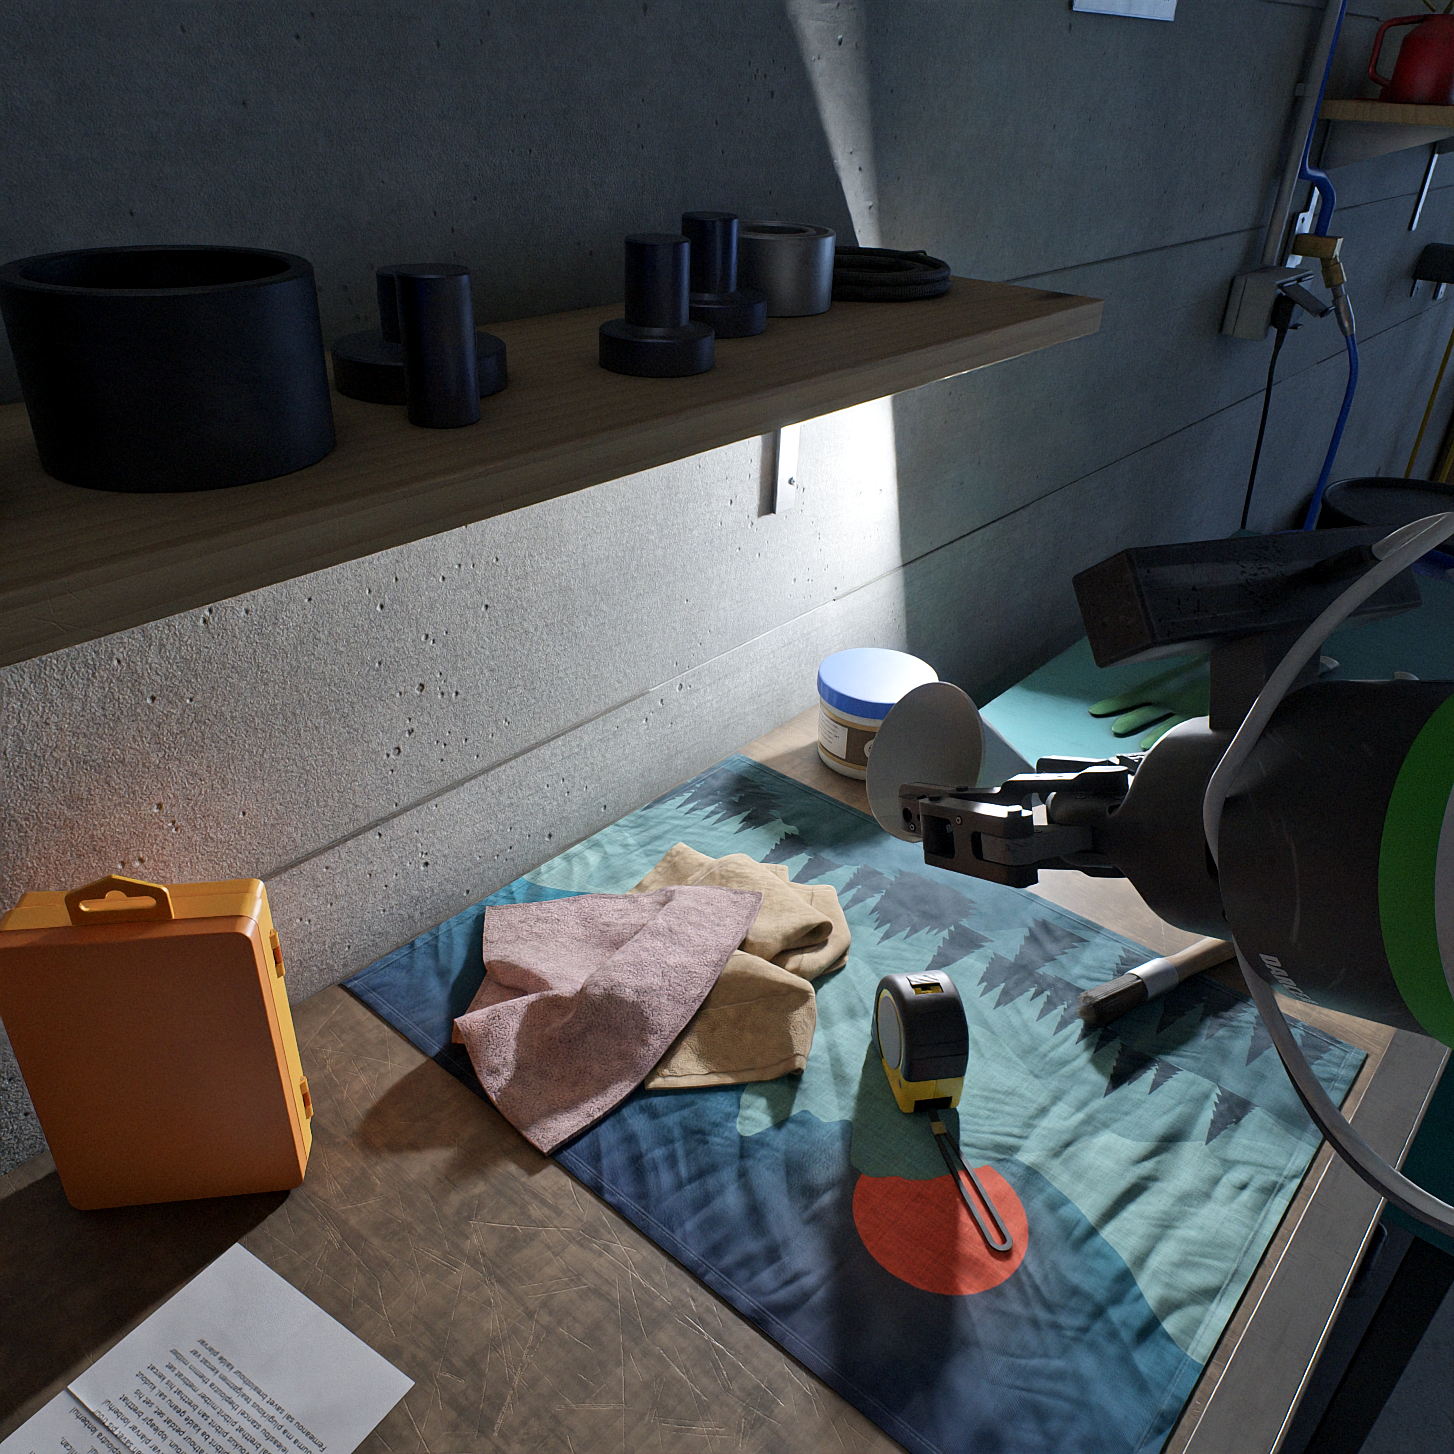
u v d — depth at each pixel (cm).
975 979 77.3
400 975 75.8
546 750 83.1
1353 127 160.1
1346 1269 59.5
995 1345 55.3
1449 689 31.1
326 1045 70.4
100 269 43.9
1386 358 236.8
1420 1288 98.8
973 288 82.1
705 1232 60.1
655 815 92.6
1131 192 122.8
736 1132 65.7
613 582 82.4
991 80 96.0
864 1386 53.4
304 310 41.4
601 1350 54.6
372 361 50.1
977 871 41.1
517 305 67.6
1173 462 161.8
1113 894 85.9
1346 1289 58.5
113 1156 58.4
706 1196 62.0
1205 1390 53.9
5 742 54.2
